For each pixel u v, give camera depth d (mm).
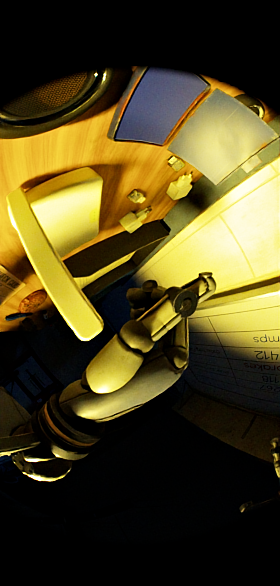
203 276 78
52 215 96
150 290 112
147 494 1502
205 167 89
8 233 93
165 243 429
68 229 133
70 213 110
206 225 306
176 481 1772
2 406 76
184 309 74
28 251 59
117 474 2052
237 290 347
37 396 1668
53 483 1153
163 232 353
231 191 190
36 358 1731
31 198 68
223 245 305
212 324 494
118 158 92
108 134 52
